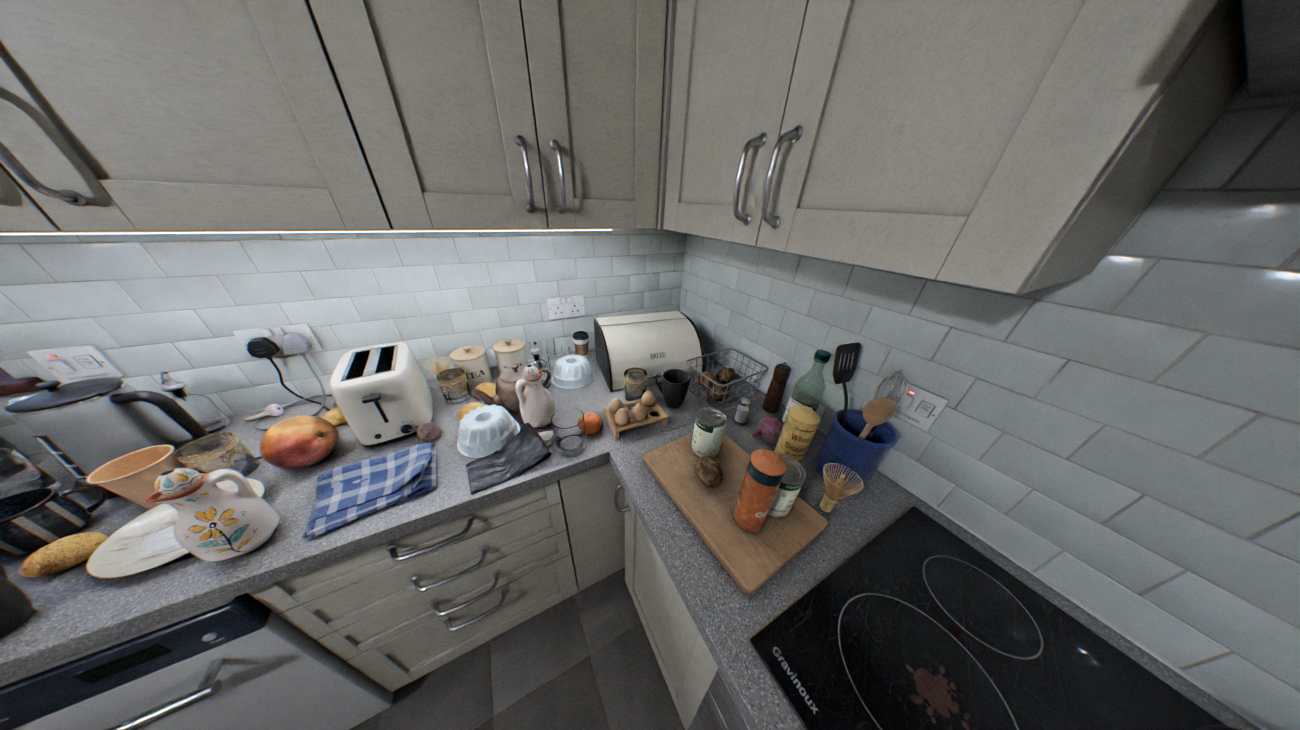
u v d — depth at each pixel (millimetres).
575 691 1019
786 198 504
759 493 523
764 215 508
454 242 910
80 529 562
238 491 515
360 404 704
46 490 547
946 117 327
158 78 418
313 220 544
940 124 332
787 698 400
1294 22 201
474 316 1033
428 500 643
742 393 984
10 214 411
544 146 651
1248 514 375
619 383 1027
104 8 380
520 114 608
